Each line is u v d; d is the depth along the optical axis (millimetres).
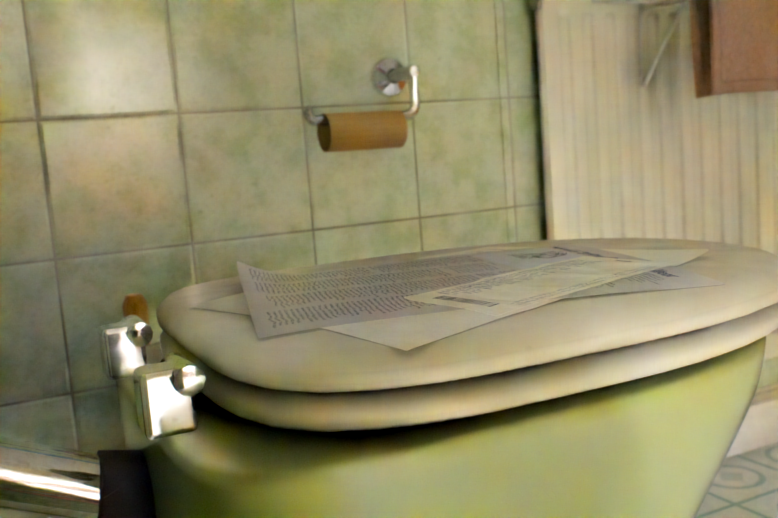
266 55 1014
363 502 389
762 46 1116
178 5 964
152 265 975
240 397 437
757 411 1427
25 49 898
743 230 1342
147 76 956
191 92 979
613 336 440
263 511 382
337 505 385
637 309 460
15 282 913
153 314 980
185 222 988
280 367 411
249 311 510
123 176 953
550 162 1167
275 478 379
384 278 591
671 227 1274
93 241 945
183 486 419
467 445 409
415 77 1022
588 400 449
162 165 971
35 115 908
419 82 1107
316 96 1046
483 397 412
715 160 1311
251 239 1025
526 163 1191
